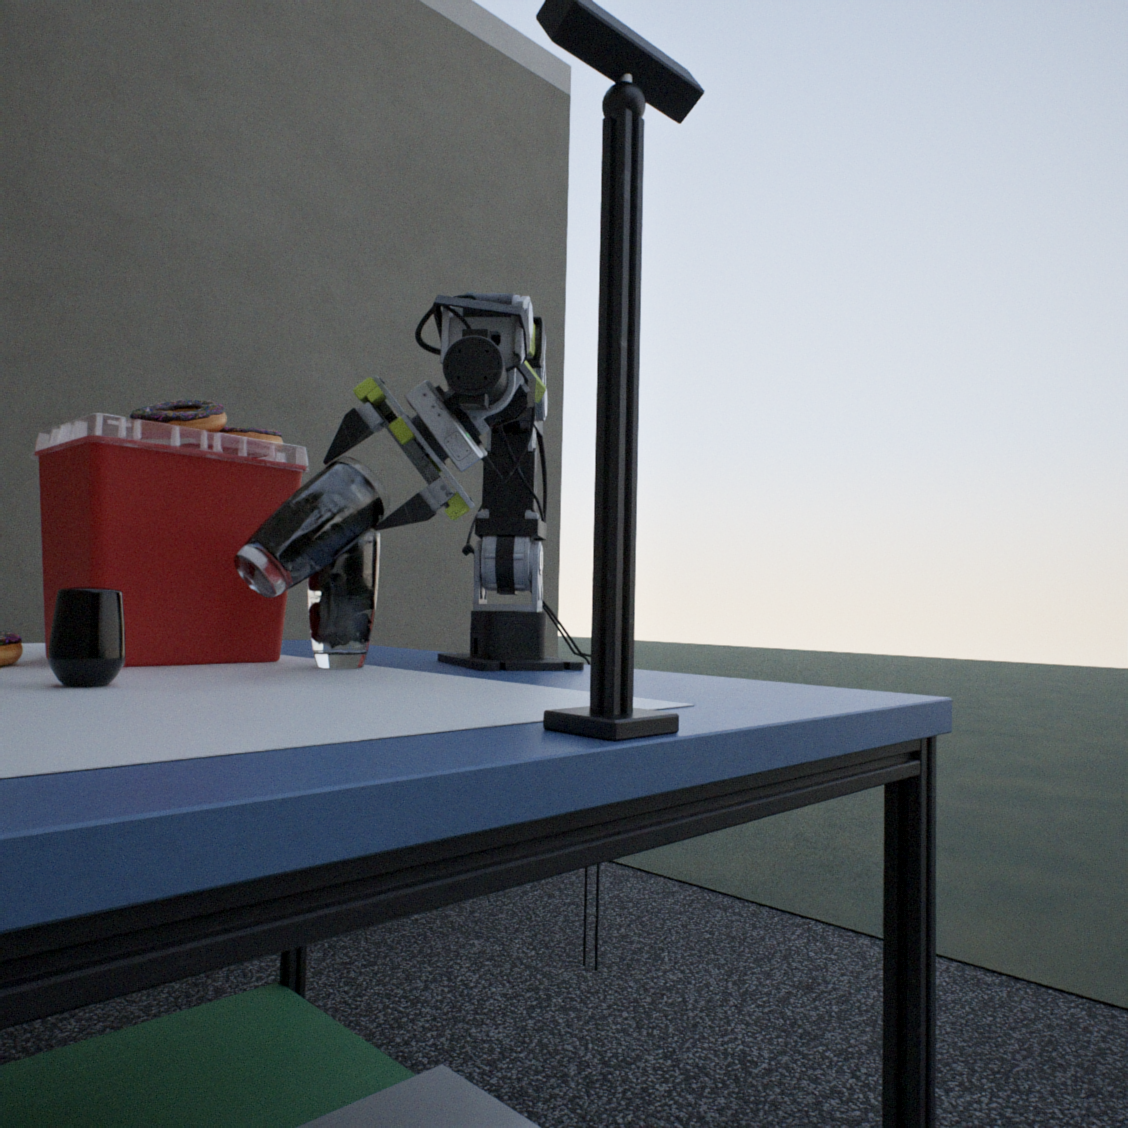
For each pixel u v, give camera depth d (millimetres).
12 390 2060
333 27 2699
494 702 669
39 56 2113
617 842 496
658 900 2737
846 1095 1660
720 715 631
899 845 792
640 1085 1678
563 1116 1571
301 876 361
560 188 3418
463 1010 1969
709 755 542
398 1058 1756
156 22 2313
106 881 300
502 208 3196
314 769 397
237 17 2476
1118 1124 1586
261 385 2510
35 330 2097
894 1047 781
